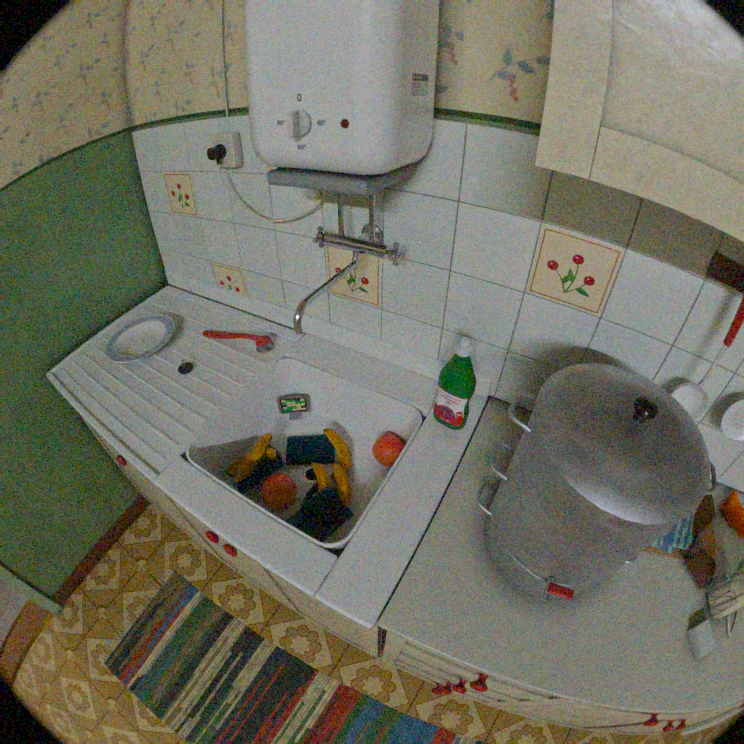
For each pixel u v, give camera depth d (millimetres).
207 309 1163
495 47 444
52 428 989
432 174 632
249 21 379
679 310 550
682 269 511
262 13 362
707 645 404
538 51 419
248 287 1077
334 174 528
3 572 766
